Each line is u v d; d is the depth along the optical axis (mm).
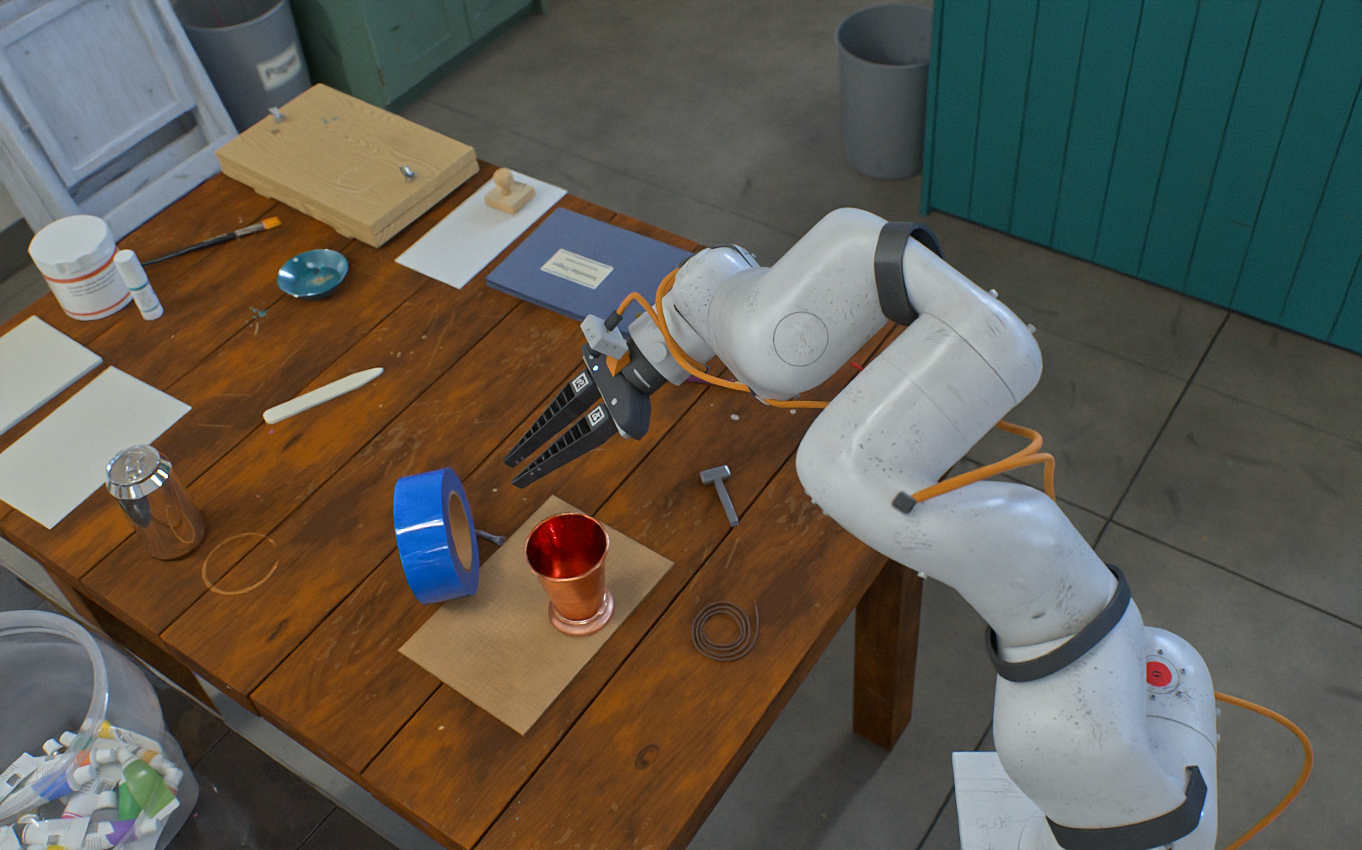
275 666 1297
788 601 1307
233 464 1489
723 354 974
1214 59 2304
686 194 3060
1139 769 798
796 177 3075
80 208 2826
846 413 816
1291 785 1961
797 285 873
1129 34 2368
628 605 1313
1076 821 843
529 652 1282
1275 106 2295
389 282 1691
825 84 3335
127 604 1362
